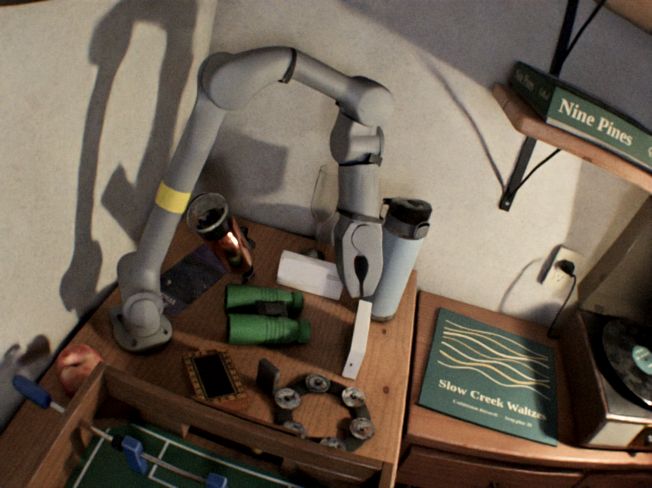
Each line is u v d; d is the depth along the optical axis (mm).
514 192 928
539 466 775
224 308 826
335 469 508
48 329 611
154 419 537
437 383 847
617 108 752
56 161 539
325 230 1100
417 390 832
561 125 593
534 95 655
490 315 1082
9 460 434
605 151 589
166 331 732
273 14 858
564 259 987
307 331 781
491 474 779
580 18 723
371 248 716
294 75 579
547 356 979
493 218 999
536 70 715
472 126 904
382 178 1005
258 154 1031
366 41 857
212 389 634
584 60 770
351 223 701
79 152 592
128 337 687
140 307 625
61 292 635
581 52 762
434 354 915
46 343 609
